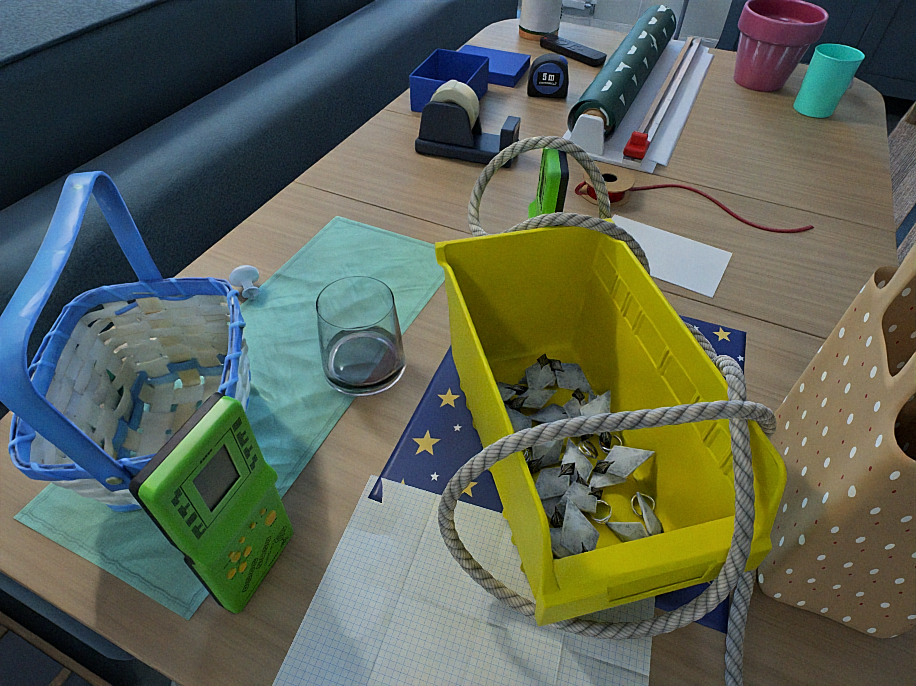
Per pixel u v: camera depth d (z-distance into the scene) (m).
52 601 0.445
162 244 0.761
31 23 0.714
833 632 0.438
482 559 0.472
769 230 0.785
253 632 0.432
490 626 0.437
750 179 0.875
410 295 0.685
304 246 0.746
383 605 0.446
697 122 0.999
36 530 0.482
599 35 1.273
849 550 0.377
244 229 0.770
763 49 1.030
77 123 0.764
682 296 0.695
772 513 0.376
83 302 0.501
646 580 0.375
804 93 1.011
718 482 0.419
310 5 1.124
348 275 0.708
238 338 0.469
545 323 0.603
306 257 0.731
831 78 0.968
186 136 0.815
